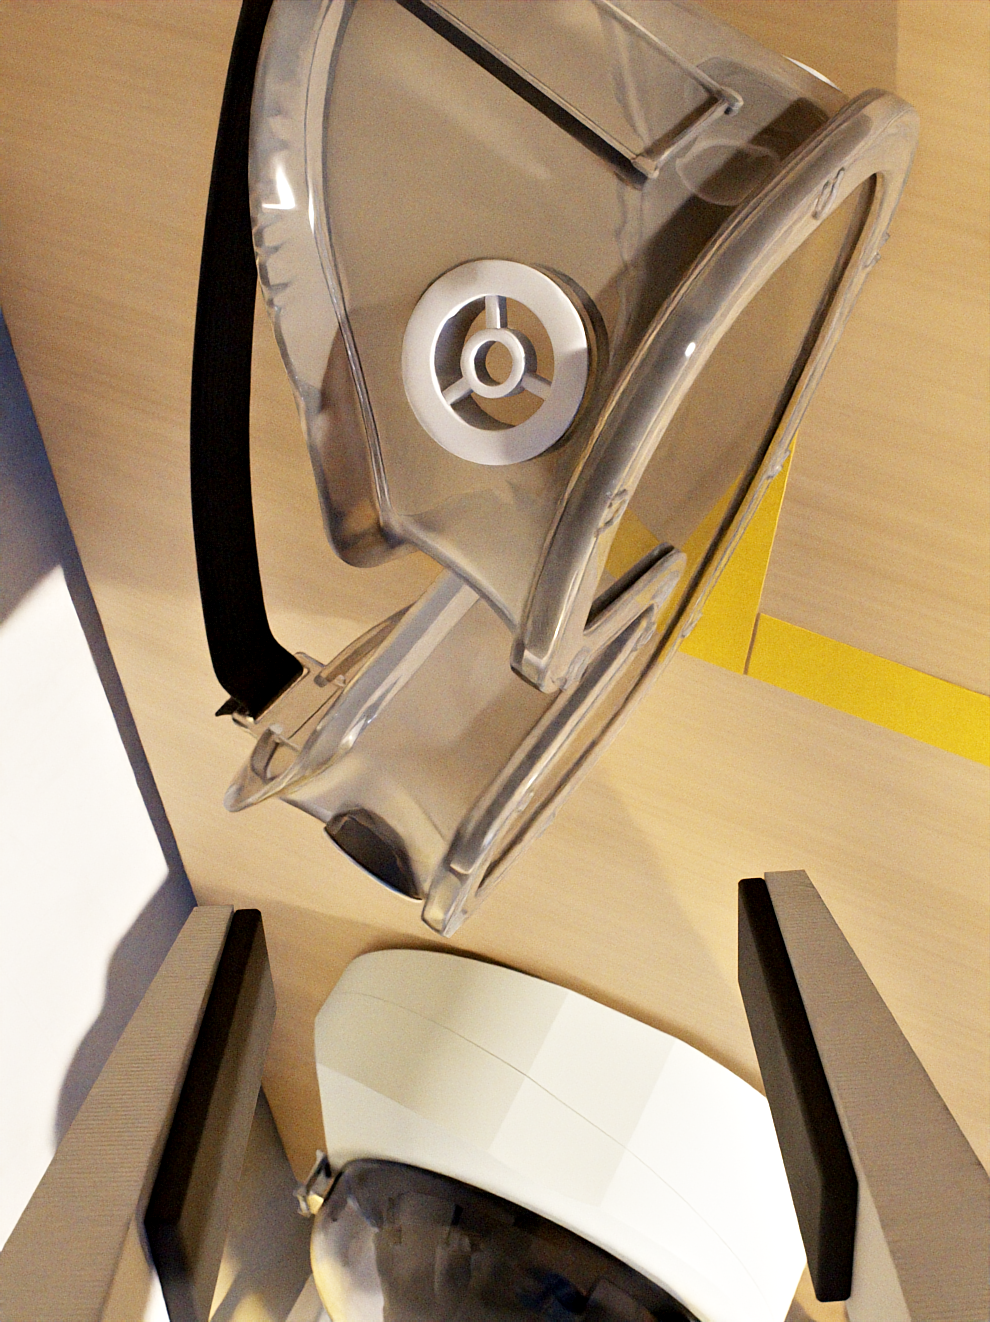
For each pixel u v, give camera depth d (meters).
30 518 0.370
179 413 0.310
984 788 0.280
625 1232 0.385
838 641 0.269
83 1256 0.073
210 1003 0.096
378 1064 0.423
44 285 0.299
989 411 0.216
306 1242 0.882
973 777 0.279
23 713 0.398
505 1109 0.401
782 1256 0.414
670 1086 0.407
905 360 0.217
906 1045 0.085
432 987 0.437
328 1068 0.434
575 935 0.404
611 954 0.403
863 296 0.212
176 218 0.266
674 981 0.398
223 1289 0.758
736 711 0.298
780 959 0.096
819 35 0.185
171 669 0.398
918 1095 0.080
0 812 0.404
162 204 0.265
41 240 0.288
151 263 0.279
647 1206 0.388
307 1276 0.915
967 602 0.247
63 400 0.327
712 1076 0.413
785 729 0.295
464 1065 0.412
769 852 0.330
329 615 0.341
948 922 0.318
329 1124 0.439
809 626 0.269
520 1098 0.403
